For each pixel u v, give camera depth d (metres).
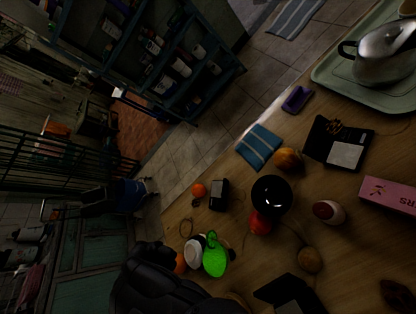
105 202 1.955
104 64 1.468
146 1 1.212
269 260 0.524
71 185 2.807
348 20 1.342
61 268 1.620
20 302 1.503
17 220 2.114
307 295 0.437
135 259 0.146
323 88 0.574
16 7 1.265
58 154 2.772
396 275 0.372
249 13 2.158
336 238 0.442
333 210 0.388
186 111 2.118
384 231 0.397
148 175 2.555
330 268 0.434
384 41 0.404
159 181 2.326
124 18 1.489
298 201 0.521
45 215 2.308
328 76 0.572
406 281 0.363
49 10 1.140
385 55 0.399
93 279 1.711
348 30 0.581
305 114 0.587
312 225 0.481
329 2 1.492
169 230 0.846
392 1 0.523
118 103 4.700
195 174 1.918
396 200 0.342
